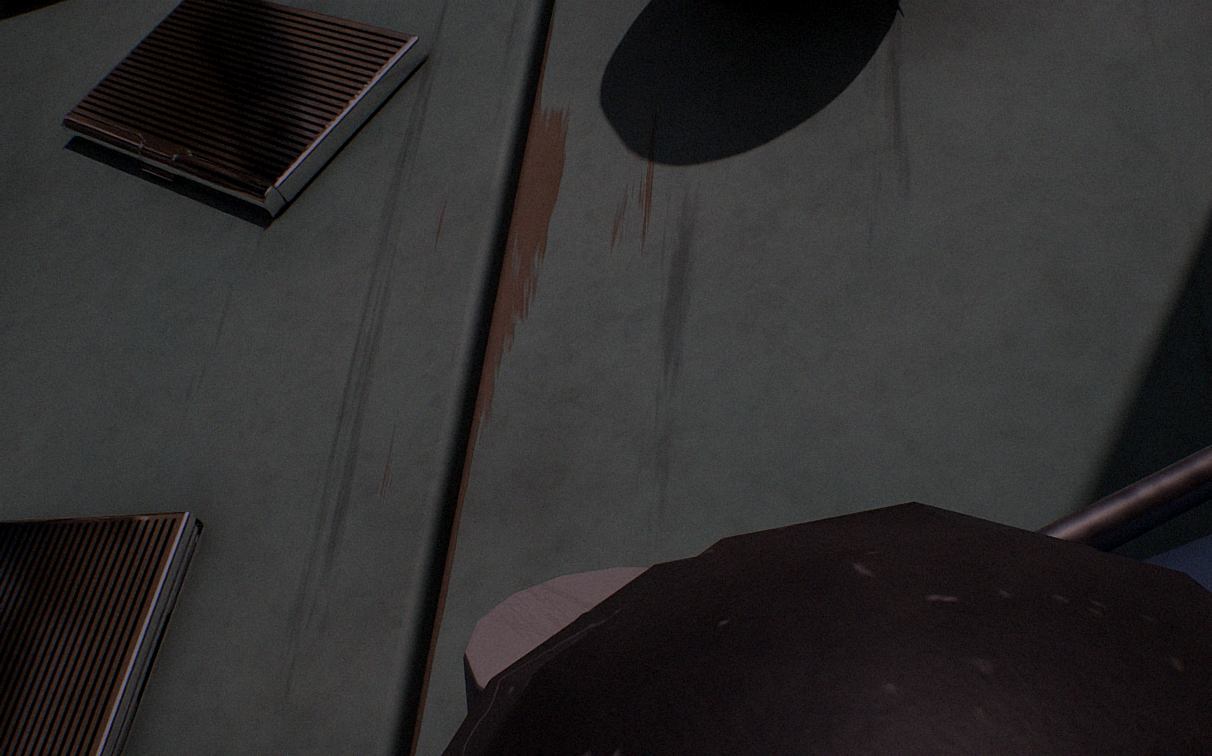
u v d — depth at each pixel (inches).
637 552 10.18
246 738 10.35
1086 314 10.10
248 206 14.08
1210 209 10.27
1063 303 10.22
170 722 10.67
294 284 13.20
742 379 10.79
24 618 11.47
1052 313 10.20
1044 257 10.52
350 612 10.72
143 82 15.79
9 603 11.64
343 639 10.59
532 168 13.02
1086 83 11.40
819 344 10.74
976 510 9.48
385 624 10.54
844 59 12.51
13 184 15.98
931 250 10.92
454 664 10.13
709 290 11.43
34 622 11.41
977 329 10.34
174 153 14.71
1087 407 9.65
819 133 12.07
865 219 11.33
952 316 10.49
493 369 11.70
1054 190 10.86
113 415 12.98
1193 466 2.45
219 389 12.69
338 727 10.14
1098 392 9.69
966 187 11.17
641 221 12.15
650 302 11.56
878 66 12.32
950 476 9.70
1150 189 10.56
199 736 10.50
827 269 11.15
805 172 11.85
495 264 12.66
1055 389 9.82
